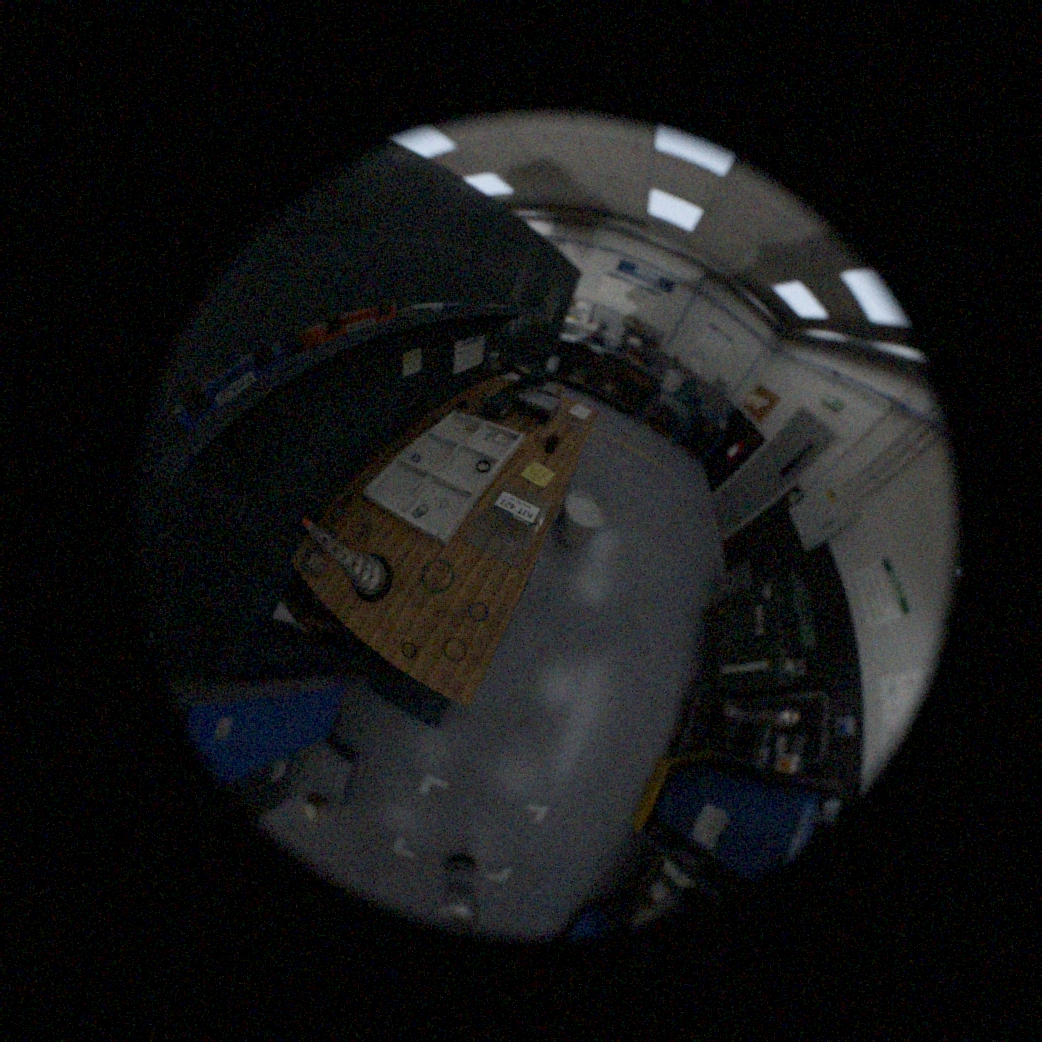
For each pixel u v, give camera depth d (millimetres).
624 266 1356
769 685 542
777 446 1421
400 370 409
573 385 3250
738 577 1385
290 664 342
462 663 327
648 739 895
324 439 294
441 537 412
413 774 502
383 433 490
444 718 791
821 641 477
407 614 342
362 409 366
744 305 987
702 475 2883
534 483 580
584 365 3066
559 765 749
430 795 440
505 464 596
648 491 2160
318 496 338
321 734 327
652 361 2541
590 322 2318
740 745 583
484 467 565
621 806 545
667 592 1571
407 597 359
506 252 373
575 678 1100
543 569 1432
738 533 1908
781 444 1352
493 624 381
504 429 636
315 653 425
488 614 387
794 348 825
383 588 340
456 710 840
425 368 494
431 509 463
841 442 521
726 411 2522
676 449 3032
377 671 724
